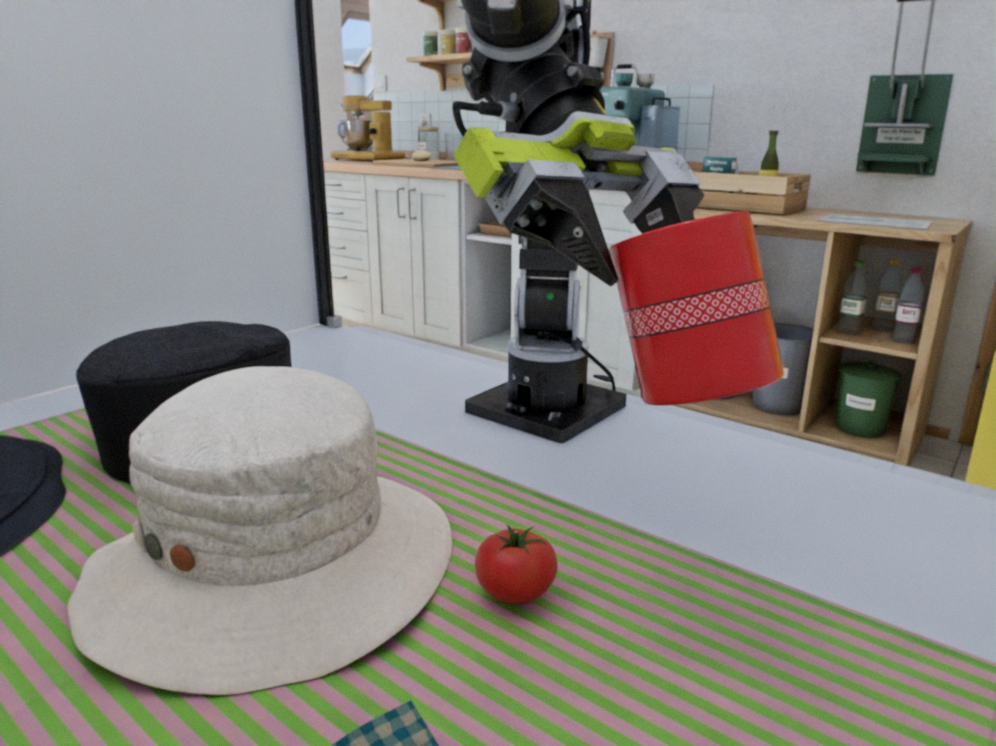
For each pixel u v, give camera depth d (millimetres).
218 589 445
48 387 876
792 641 462
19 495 590
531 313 759
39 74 798
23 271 828
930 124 2297
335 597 455
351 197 3457
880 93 2429
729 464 709
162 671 413
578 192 389
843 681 428
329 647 434
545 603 498
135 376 614
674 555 555
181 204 963
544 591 483
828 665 441
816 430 2481
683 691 420
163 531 451
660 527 596
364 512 498
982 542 576
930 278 2487
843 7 2437
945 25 2272
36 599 492
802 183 2491
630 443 755
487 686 422
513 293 2987
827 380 2609
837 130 2550
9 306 824
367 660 442
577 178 393
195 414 471
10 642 450
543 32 418
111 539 566
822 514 618
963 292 2436
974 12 2217
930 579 528
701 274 361
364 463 488
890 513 620
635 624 477
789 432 2495
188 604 441
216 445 439
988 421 1544
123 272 920
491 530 587
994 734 389
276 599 445
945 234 2033
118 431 632
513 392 811
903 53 2364
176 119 933
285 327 1140
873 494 653
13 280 822
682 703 411
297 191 1105
